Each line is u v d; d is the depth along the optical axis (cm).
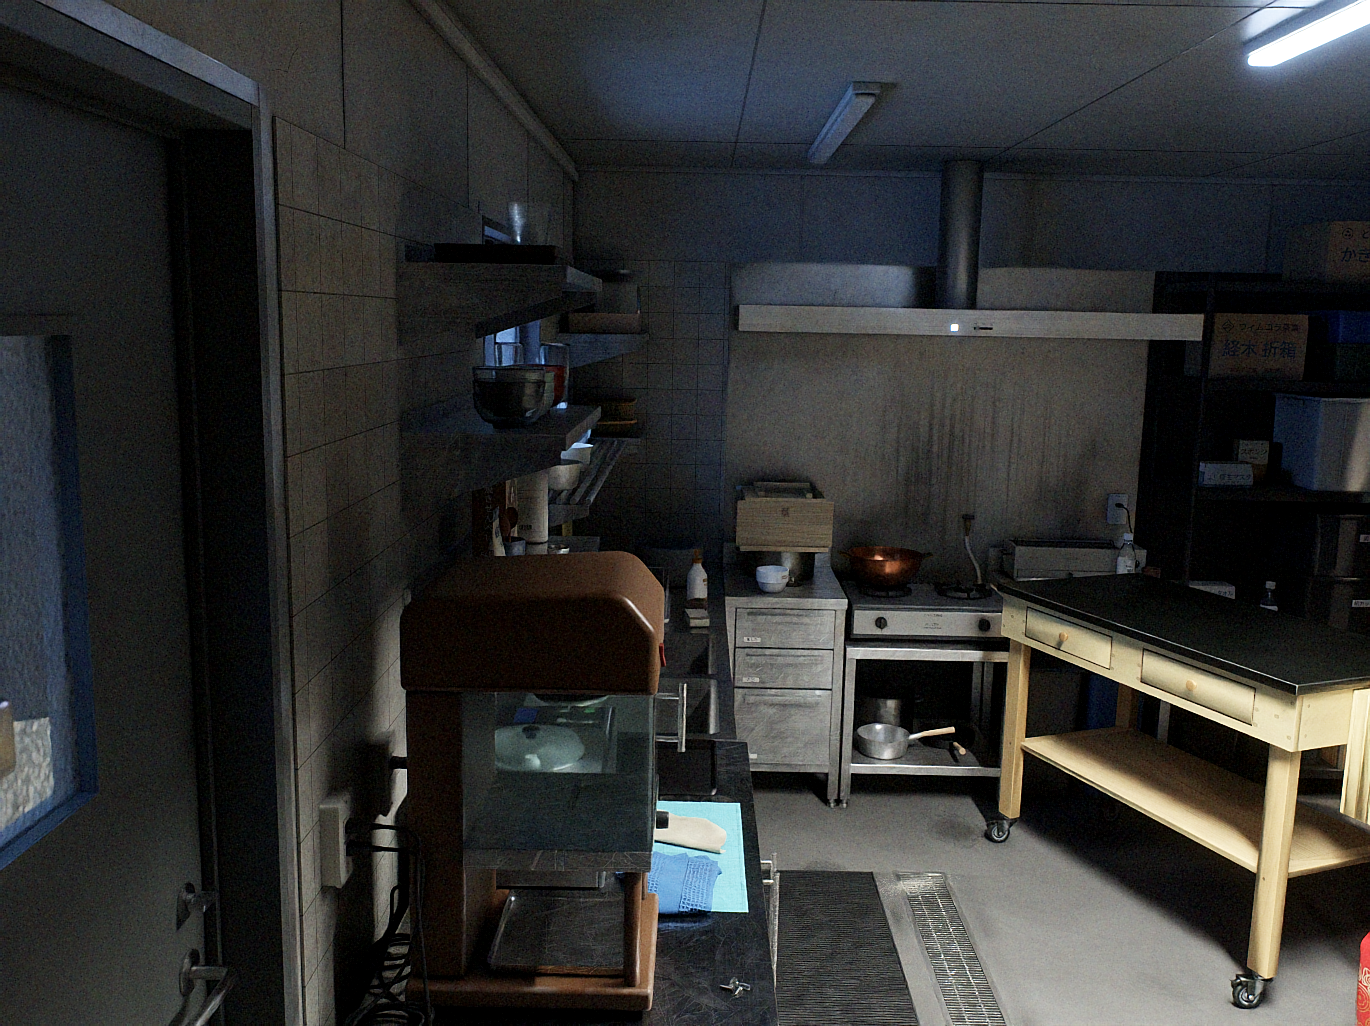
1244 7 219.3
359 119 175.7
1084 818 440.8
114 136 120.3
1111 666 361.1
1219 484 446.9
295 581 150.5
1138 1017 314.2
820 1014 311.6
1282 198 465.1
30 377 108.9
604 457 364.4
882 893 379.6
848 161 441.2
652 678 161.8
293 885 152.6
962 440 481.4
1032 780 458.6
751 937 192.8
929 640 445.6
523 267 197.5
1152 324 419.4
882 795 458.4
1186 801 362.5
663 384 478.7
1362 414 436.9
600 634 160.6
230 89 126.8
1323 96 301.1
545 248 204.9
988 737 493.8
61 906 113.4
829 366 477.1
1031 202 466.3
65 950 114.3
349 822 165.1
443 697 163.9
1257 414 478.3
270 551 141.4
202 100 119.5
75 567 115.8
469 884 171.6
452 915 169.1
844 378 477.8
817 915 363.7
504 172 305.0
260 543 140.4
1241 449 463.0
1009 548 471.4
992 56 264.1
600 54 270.4
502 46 264.4
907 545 488.6
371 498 184.9
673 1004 173.5
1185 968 338.8
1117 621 358.0
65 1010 114.6
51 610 116.5
